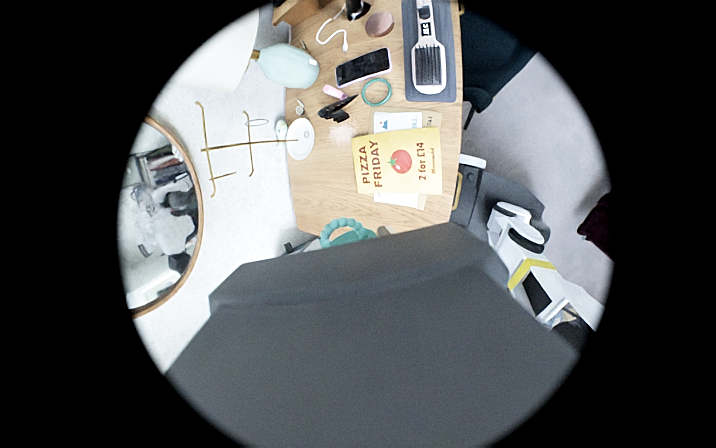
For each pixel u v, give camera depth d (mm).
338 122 322
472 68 263
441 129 244
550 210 577
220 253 328
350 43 202
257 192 418
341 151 367
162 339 135
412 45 164
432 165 284
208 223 283
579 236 476
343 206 444
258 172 399
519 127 504
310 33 204
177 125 138
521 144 544
